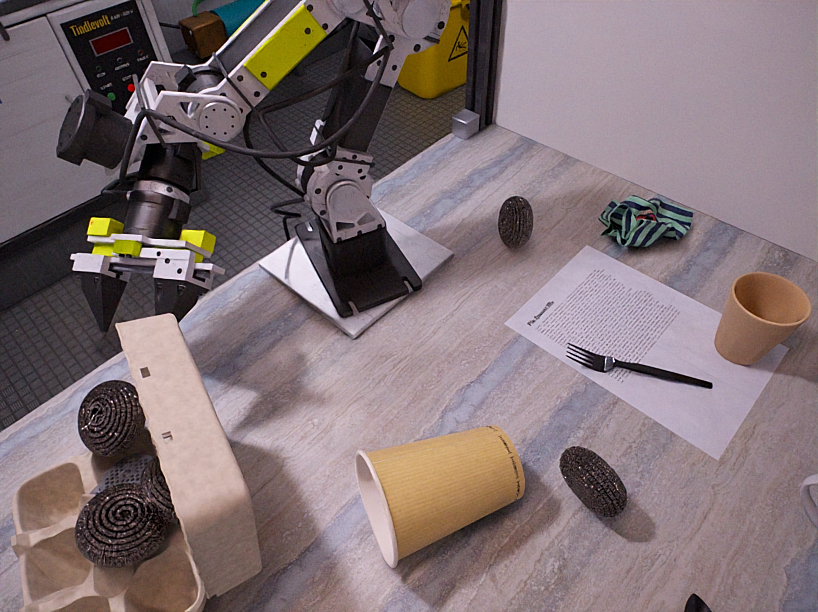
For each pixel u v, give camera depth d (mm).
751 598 541
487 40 961
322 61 3043
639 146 917
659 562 566
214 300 829
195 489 412
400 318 790
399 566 575
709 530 584
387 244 862
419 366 735
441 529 534
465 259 861
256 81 581
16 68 1566
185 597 562
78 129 544
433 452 553
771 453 636
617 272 829
